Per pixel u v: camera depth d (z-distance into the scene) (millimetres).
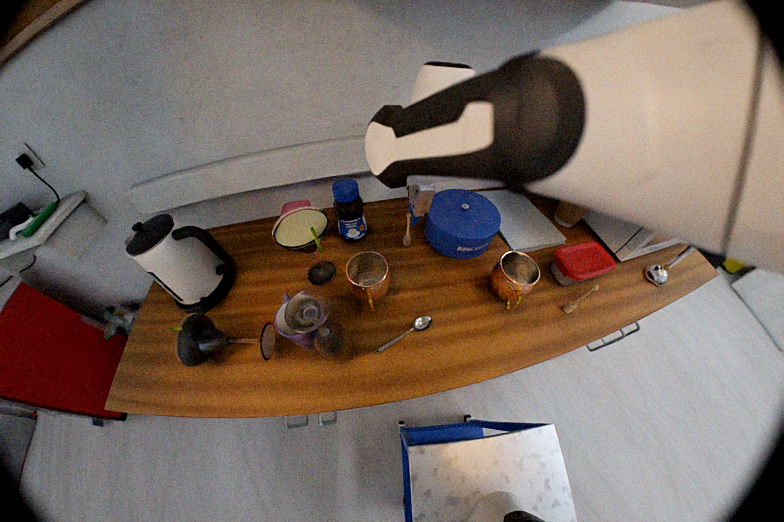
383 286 434
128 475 720
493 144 96
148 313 475
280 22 331
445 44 405
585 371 1059
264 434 961
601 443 805
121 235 615
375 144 226
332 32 363
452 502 343
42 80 230
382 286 430
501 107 86
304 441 948
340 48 389
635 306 428
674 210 58
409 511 623
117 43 260
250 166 508
